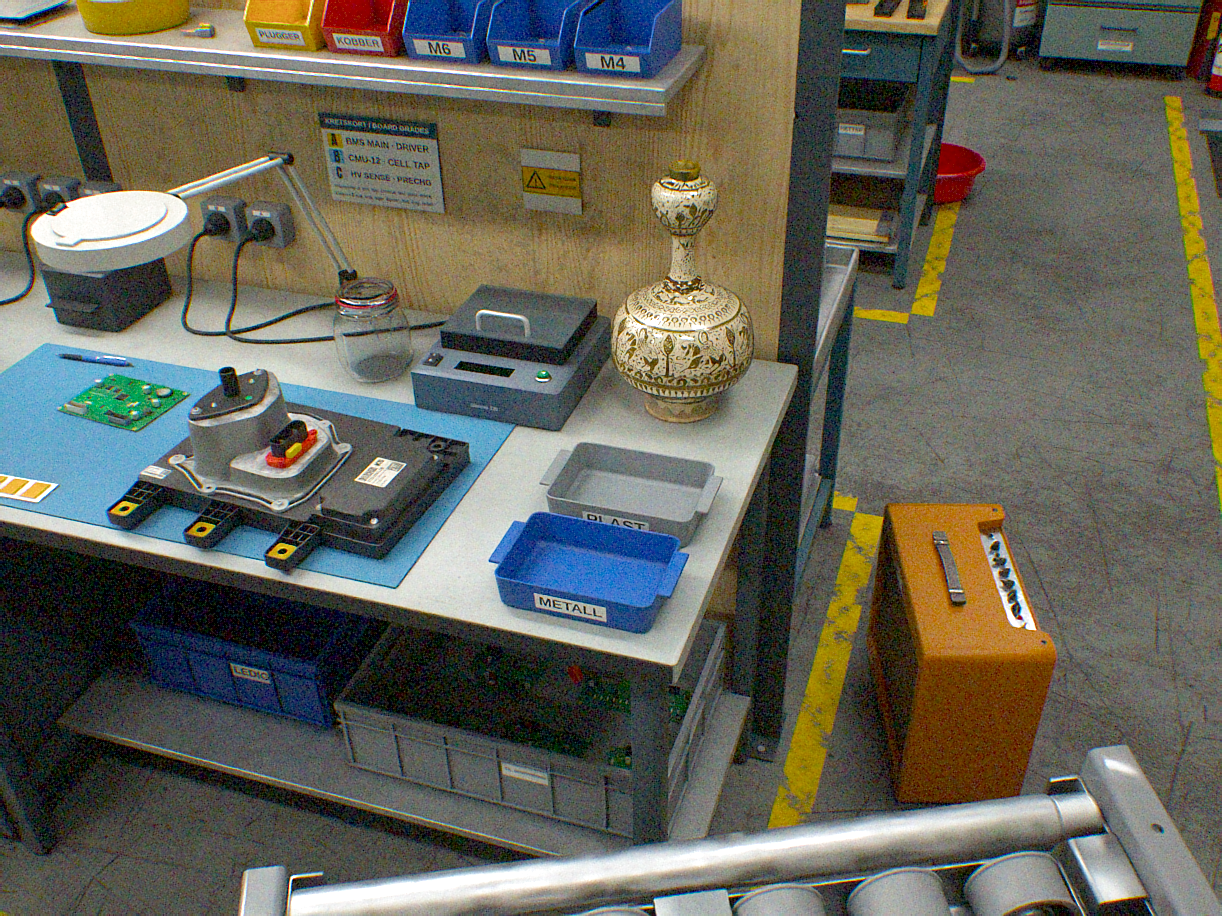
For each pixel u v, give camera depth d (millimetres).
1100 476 3196
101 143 2130
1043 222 4575
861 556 2933
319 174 2024
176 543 1561
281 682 2193
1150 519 3038
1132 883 1255
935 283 4159
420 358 1955
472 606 1451
